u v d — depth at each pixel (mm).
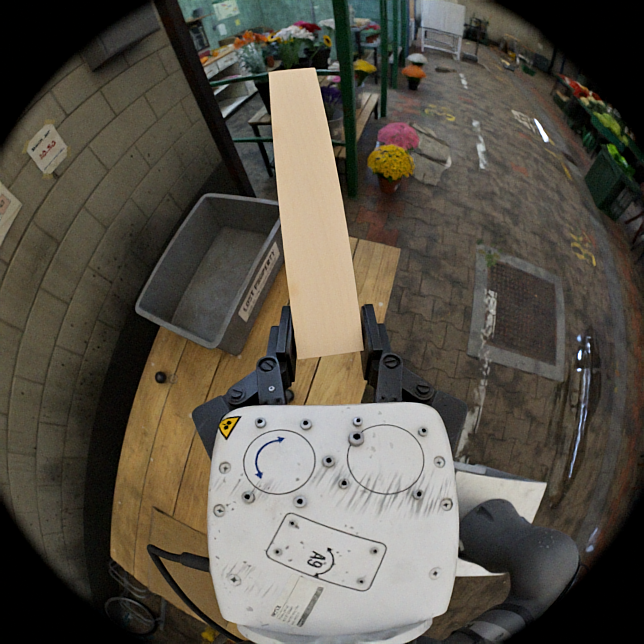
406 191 1808
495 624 136
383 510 75
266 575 58
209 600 426
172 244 643
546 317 1379
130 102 708
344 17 586
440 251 1610
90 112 541
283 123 154
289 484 84
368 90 2499
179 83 899
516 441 1172
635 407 977
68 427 866
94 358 1043
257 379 131
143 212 1139
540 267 1499
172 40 436
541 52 3365
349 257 157
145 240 1220
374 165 1549
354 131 1278
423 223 1694
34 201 496
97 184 789
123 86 608
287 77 153
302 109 154
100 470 1074
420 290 1537
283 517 75
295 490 82
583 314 1337
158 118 927
